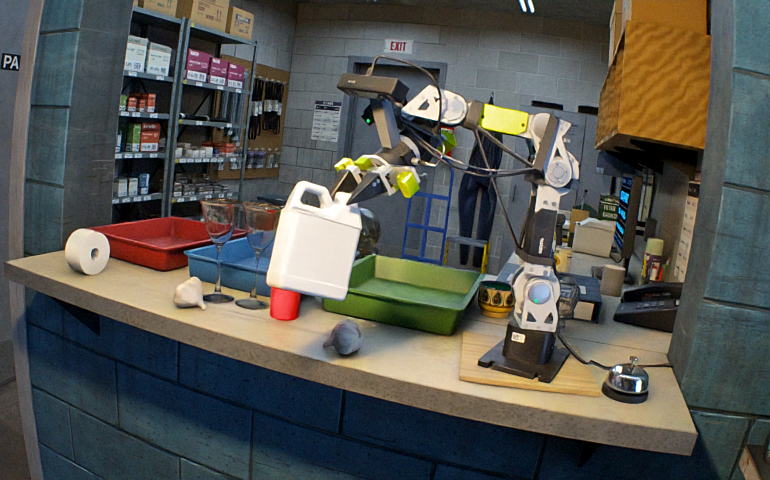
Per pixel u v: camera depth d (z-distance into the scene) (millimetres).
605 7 4504
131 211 4312
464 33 5637
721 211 870
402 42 5861
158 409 1332
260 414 1228
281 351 951
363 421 1143
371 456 1147
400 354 997
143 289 1173
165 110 4486
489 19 5533
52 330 1443
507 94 5569
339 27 6076
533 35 5404
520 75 5502
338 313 1183
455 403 860
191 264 1293
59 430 1497
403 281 1492
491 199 5631
